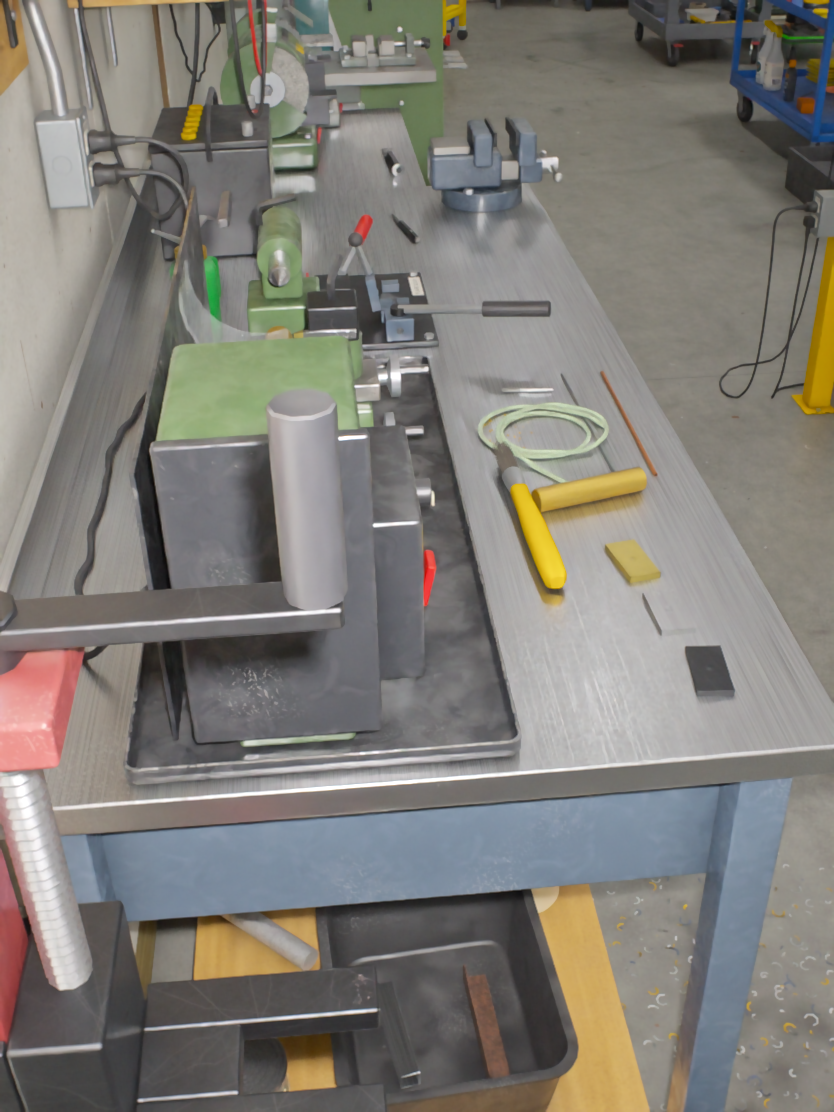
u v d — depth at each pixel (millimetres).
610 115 6291
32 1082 529
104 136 1450
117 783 920
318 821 1016
